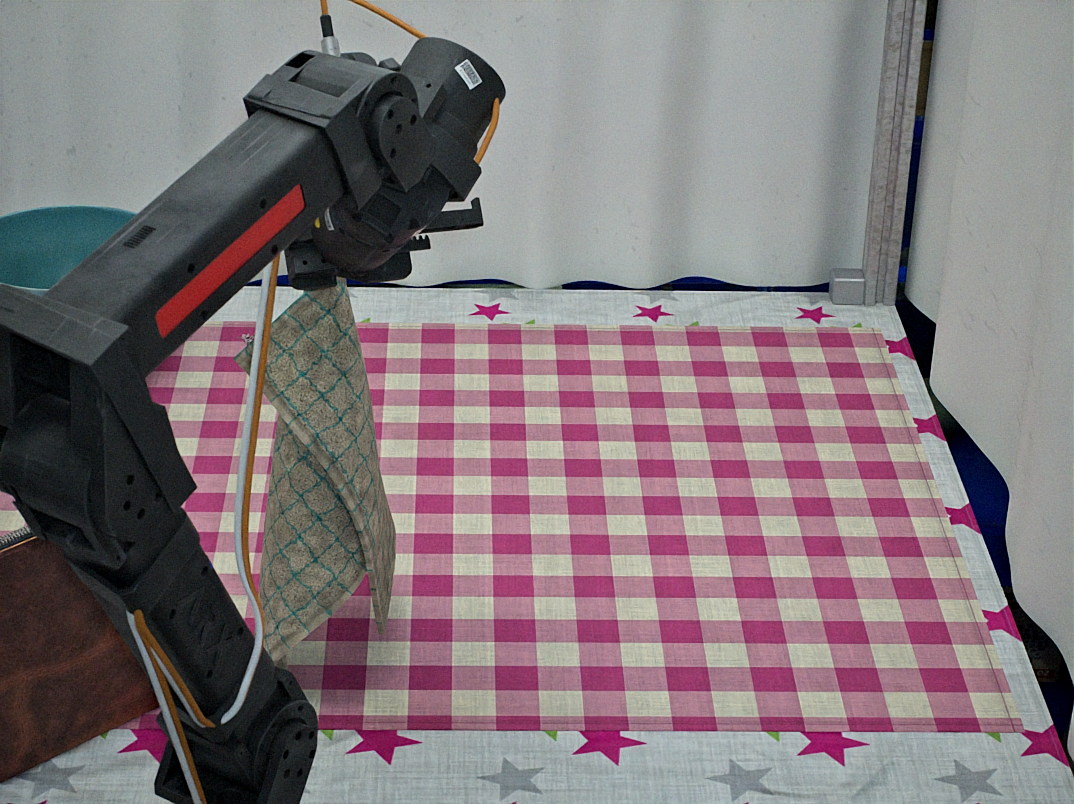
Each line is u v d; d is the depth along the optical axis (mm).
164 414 1167
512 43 2139
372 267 1427
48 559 1490
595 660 1675
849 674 1667
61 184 2206
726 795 1540
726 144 2198
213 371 2061
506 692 1637
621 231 2219
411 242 1455
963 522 1862
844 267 2262
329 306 1520
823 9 2119
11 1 2101
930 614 1739
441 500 1871
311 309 1518
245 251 1215
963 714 1627
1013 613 2952
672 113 2164
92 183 2193
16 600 1483
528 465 1925
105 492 1145
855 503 1883
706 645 1695
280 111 1256
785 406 2028
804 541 1828
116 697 1576
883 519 1861
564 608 1734
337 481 1533
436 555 1796
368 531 1567
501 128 2179
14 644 1495
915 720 1619
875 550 1819
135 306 1152
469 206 2209
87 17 2117
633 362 2096
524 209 2202
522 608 1733
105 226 2078
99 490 1147
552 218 2201
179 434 1957
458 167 1344
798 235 2225
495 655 1677
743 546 1819
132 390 1136
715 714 1619
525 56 2137
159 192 2210
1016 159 1848
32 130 2166
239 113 2146
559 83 2140
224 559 1783
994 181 1893
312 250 1433
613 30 2135
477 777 1551
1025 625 2960
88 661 1545
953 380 2013
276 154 1231
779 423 2000
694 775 1559
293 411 1525
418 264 2219
